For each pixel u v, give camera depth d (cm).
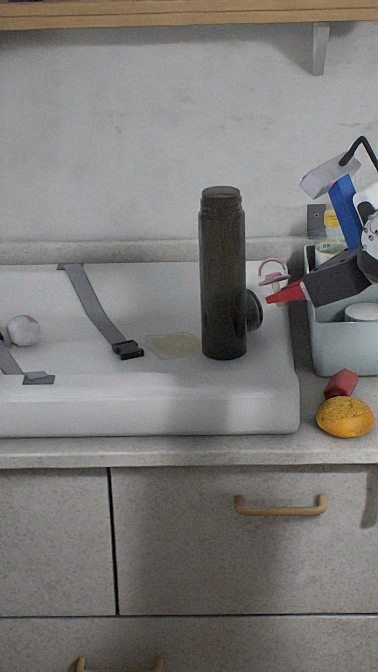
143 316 206.0
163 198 219.1
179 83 211.2
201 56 209.3
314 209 218.9
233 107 212.6
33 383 176.7
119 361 192.3
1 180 218.5
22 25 191.5
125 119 213.8
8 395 175.9
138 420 176.6
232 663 193.1
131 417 176.4
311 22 206.7
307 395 187.4
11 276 211.3
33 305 208.5
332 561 185.5
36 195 219.4
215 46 208.6
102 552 185.8
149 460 175.0
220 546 185.0
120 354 192.7
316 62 204.3
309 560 185.5
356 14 189.7
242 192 218.4
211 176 217.4
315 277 157.4
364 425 175.6
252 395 174.8
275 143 214.8
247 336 198.5
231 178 217.4
